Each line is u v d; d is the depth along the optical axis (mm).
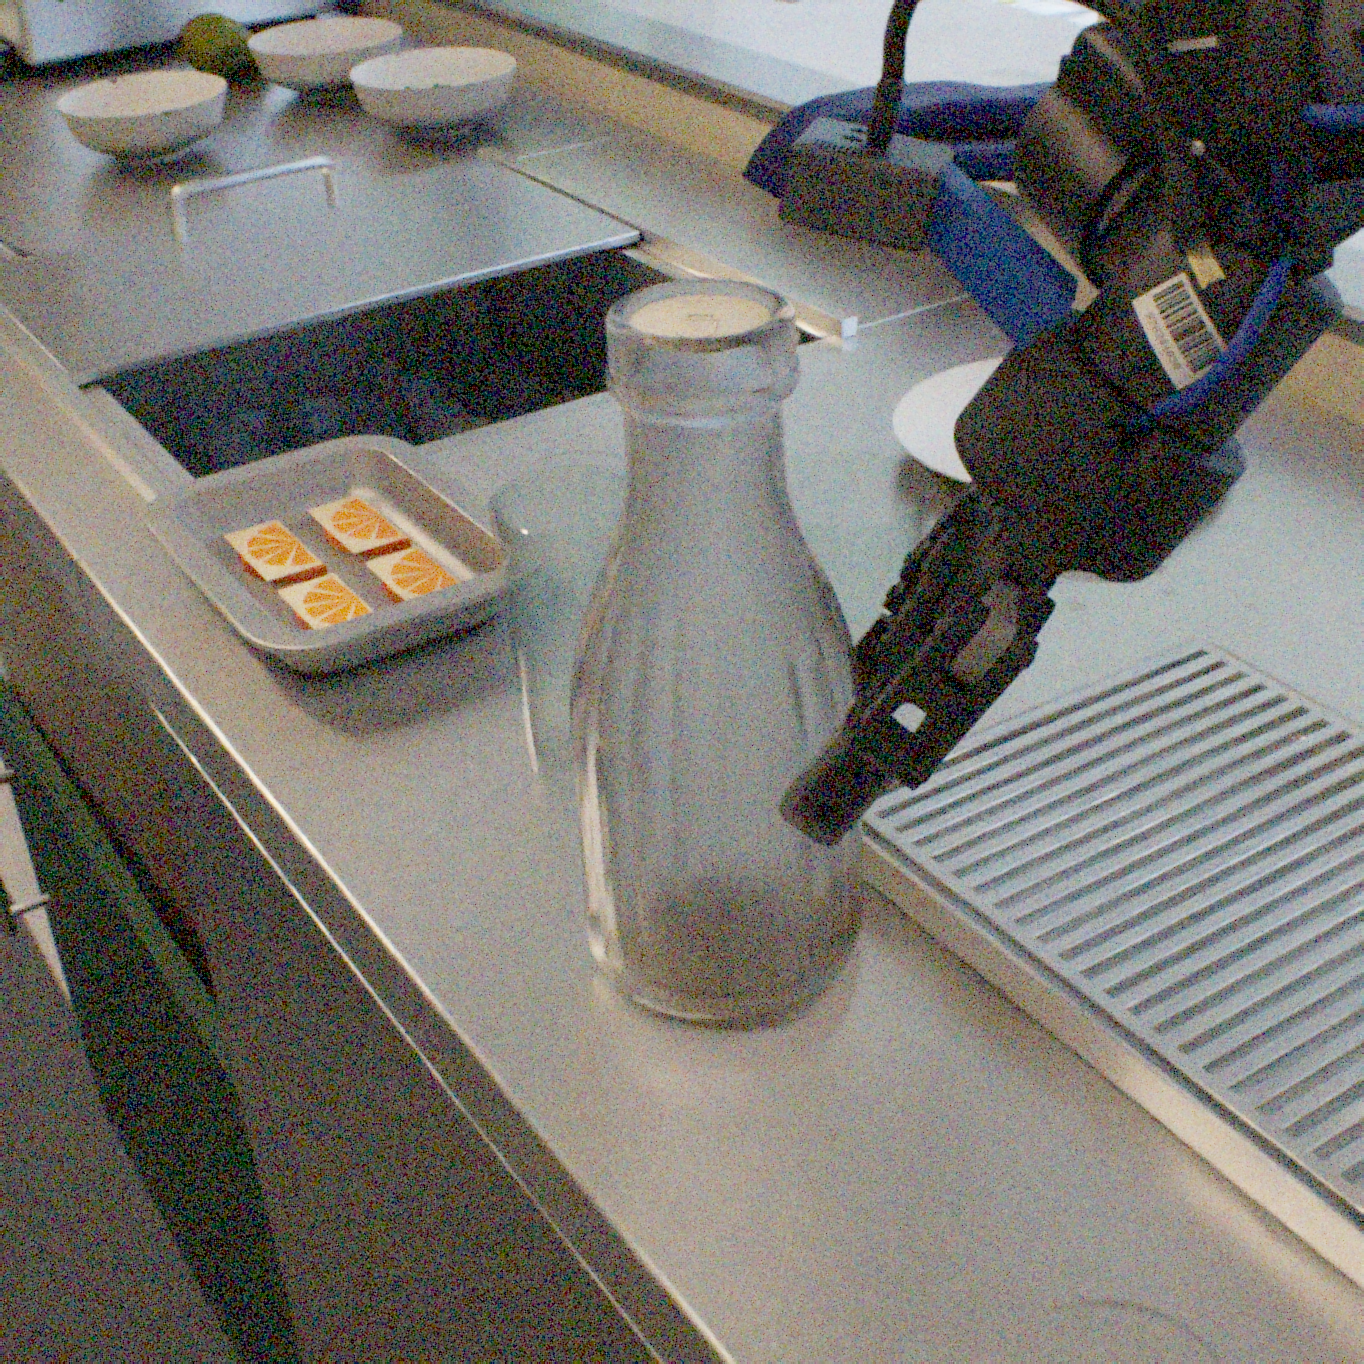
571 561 924
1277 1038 616
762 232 1329
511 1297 722
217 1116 1192
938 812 731
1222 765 715
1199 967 619
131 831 1639
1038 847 677
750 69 1475
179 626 886
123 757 1603
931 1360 520
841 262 1271
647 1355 604
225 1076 1118
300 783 772
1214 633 843
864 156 514
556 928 686
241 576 917
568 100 1653
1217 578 885
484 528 893
